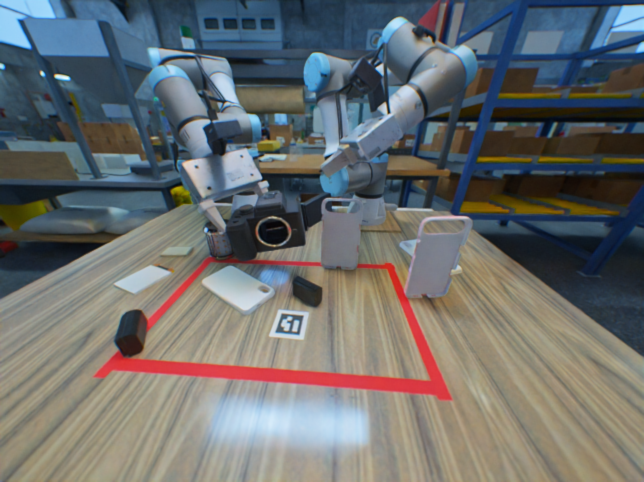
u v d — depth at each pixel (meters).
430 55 0.335
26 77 10.168
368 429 0.229
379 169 0.610
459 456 0.212
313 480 0.196
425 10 11.060
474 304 0.390
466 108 1.759
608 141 1.892
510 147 1.802
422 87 0.332
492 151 1.708
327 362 0.292
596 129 3.655
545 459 0.211
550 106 1.335
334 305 0.384
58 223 1.967
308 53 1.234
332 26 11.436
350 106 11.222
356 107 8.644
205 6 11.178
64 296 0.398
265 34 11.607
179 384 0.266
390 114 0.314
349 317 0.361
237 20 11.385
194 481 0.195
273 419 0.236
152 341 0.318
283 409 0.244
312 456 0.210
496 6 10.931
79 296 0.399
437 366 0.289
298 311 0.371
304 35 11.635
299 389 0.262
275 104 1.432
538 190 2.098
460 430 0.229
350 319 0.357
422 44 0.340
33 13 10.475
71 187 1.690
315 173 1.534
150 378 0.272
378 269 0.481
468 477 0.199
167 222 0.696
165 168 1.898
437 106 0.351
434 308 0.381
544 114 2.082
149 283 0.424
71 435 0.224
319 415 0.239
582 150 1.797
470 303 0.392
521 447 0.218
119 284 0.421
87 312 0.366
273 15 11.252
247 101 1.425
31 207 2.314
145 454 0.211
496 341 0.324
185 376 0.275
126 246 0.559
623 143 1.895
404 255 0.534
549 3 1.126
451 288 0.428
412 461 0.208
